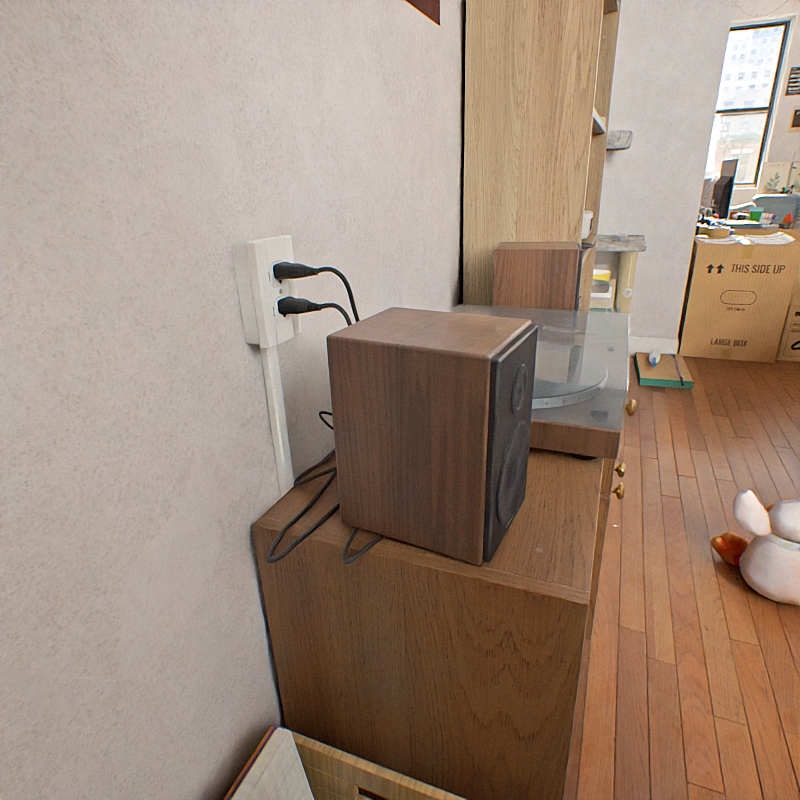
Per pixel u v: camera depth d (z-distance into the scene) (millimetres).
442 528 548
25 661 407
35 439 394
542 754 592
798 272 2956
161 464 511
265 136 599
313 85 676
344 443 570
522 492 627
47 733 431
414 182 1028
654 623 1236
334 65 716
